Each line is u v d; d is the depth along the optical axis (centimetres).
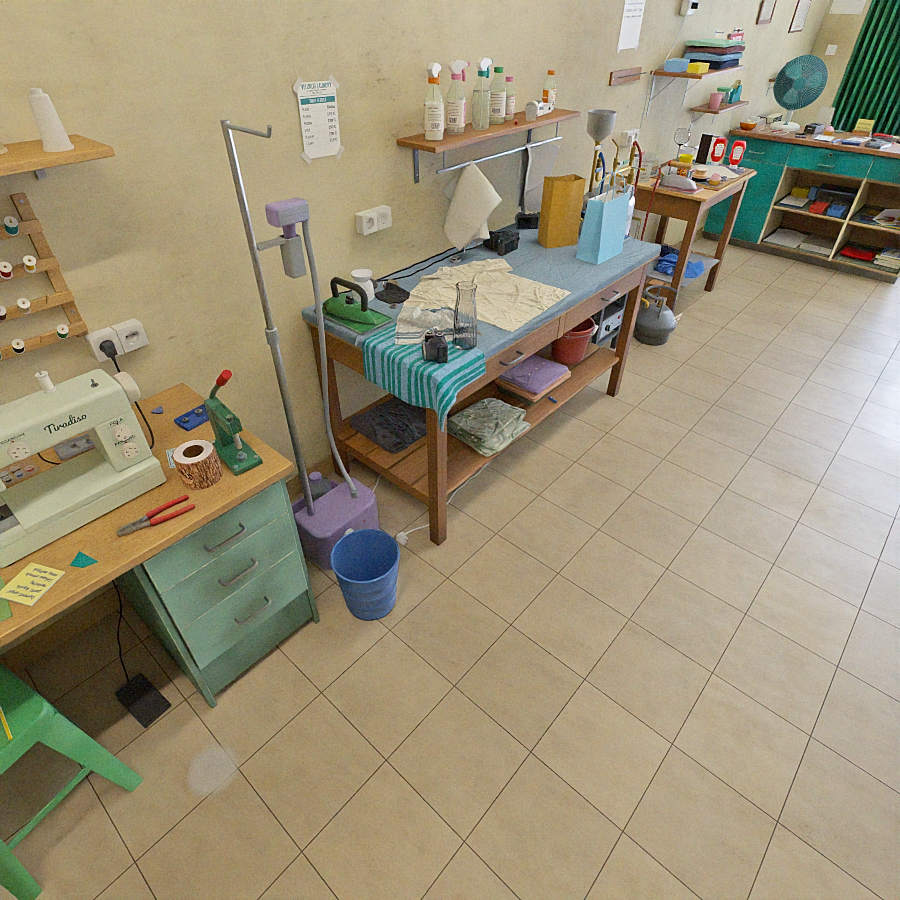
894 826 150.8
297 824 150.7
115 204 147.6
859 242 457.3
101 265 151.3
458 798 155.7
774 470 260.7
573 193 239.4
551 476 257.0
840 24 484.4
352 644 191.7
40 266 138.6
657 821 151.6
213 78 152.1
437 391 170.7
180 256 165.9
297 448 188.3
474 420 241.0
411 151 213.6
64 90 130.0
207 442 143.0
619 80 294.5
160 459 151.3
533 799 155.5
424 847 146.8
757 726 171.0
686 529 232.4
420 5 189.7
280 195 181.3
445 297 212.4
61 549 127.3
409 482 218.8
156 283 164.1
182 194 158.9
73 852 145.7
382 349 182.6
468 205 225.0
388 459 229.2
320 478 220.9
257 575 161.1
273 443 225.0
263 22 155.4
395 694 178.3
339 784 158.3
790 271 440.2
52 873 142.3
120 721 171.5
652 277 369.3
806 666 186.0
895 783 158.9
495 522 235.1
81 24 127.2
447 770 161.2
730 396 307.1
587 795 156.3
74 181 138.8
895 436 280.5
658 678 182.7
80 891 139.5
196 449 143.2
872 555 222.2
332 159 189.8
